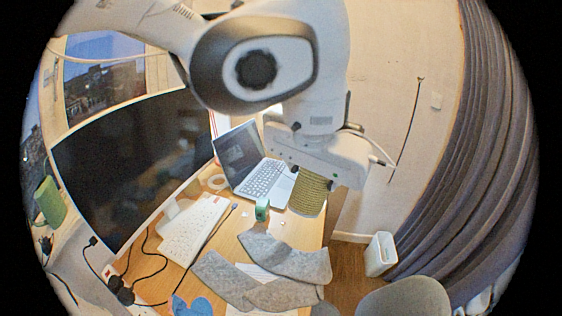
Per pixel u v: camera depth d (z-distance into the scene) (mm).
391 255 836
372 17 484
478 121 334
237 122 953
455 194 536
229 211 550
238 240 450
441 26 324
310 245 447
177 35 132
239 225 501
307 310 273
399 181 858
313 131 193
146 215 323
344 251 1130
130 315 138
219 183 681
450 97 512
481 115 310
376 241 926
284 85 116
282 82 114
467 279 177
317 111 172
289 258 400
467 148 447
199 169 548
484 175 294
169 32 123
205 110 517
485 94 250
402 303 180
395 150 781
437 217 636
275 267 373
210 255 384
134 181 284
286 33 88
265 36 85
